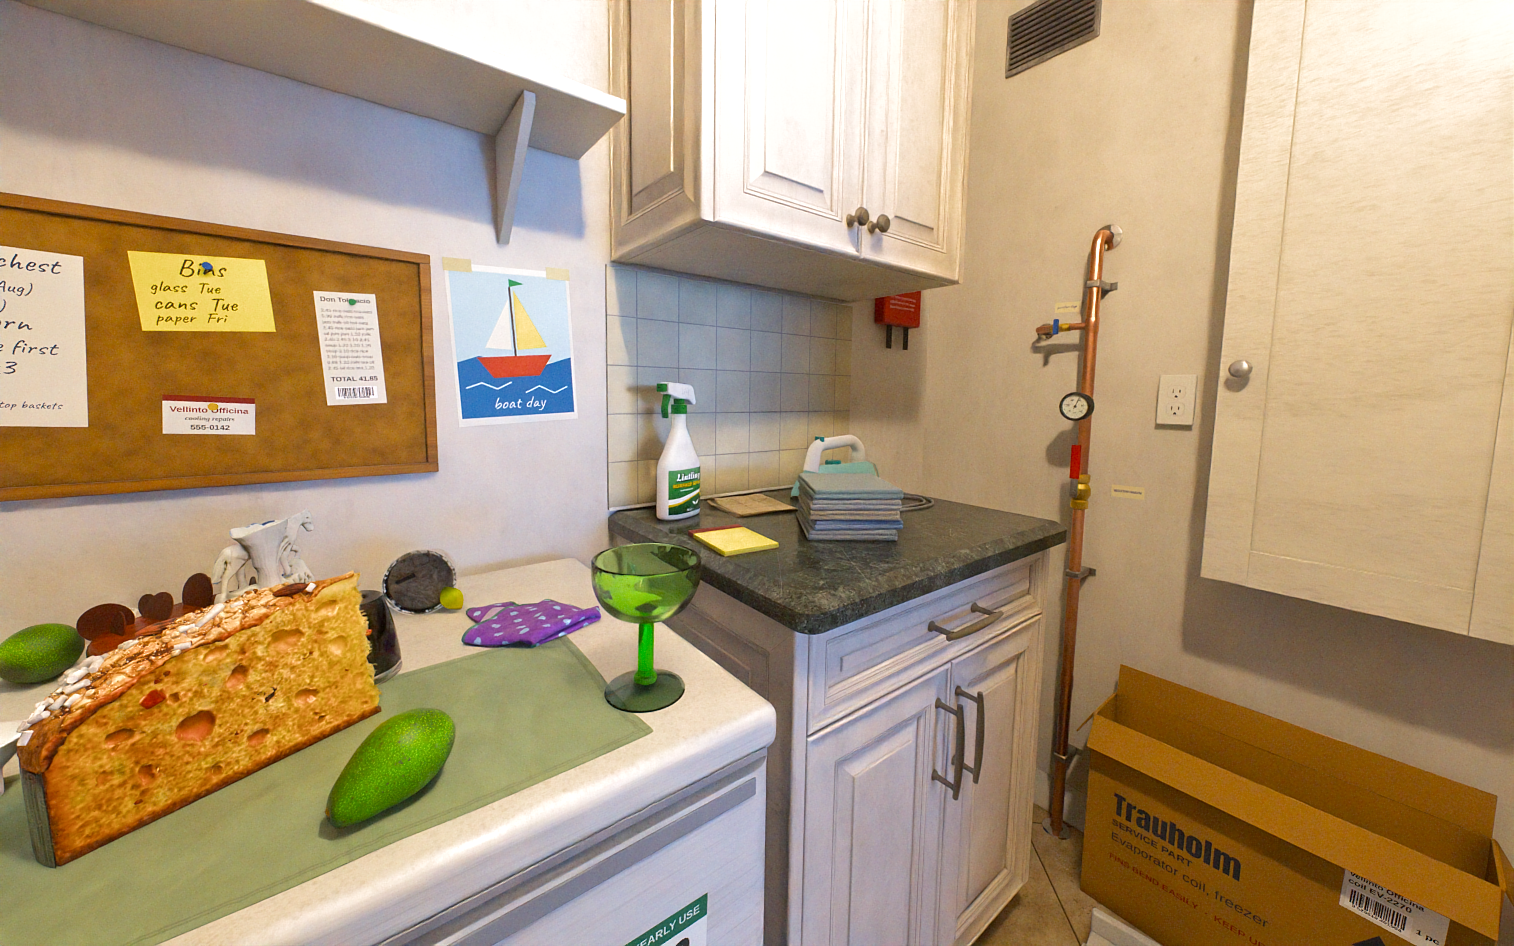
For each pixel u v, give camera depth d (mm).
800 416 1413
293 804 396
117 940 298
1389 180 867
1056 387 1439
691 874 485
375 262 831
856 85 975
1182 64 1197
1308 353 948
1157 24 1230
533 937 398
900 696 819
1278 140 961
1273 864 987
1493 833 911
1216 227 1163
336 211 804
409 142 852
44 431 646
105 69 658
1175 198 1218
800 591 677
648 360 1130
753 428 1319
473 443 944
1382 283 877
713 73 787
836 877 770
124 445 687
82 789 348
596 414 1078
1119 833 1184
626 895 445
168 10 624
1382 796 975
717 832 500
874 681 769
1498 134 784
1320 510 945
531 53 951
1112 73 1305
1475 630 815
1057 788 1411
